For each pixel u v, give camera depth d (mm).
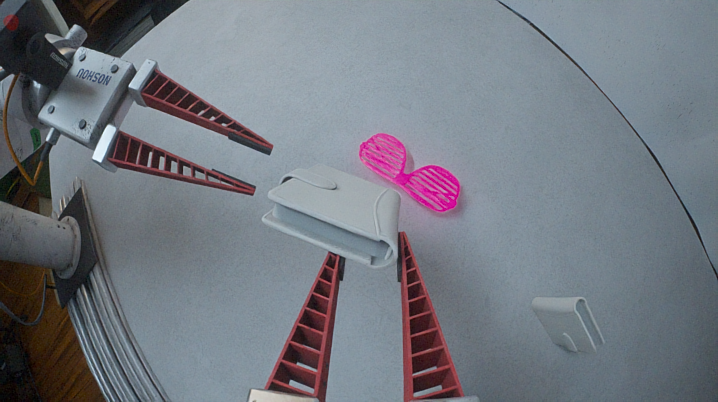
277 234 401
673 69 253
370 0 507
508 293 360
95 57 134
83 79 131
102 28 1629
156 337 373
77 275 370
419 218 394
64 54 116
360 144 425
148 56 533
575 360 324
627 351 312
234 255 398
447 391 99
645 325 318
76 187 424
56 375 1015
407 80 449
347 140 428
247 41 501
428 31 475
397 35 476
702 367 267
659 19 224
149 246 411
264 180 422
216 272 394
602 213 374
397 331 360
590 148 401
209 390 350
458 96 436
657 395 276
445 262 377
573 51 435
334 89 453
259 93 463
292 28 499
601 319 334
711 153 253
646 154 390
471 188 399
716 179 260
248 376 354
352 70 460
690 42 199
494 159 407
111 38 1591
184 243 408
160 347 369
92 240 389
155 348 368
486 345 346
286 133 439
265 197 416
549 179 394
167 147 454
